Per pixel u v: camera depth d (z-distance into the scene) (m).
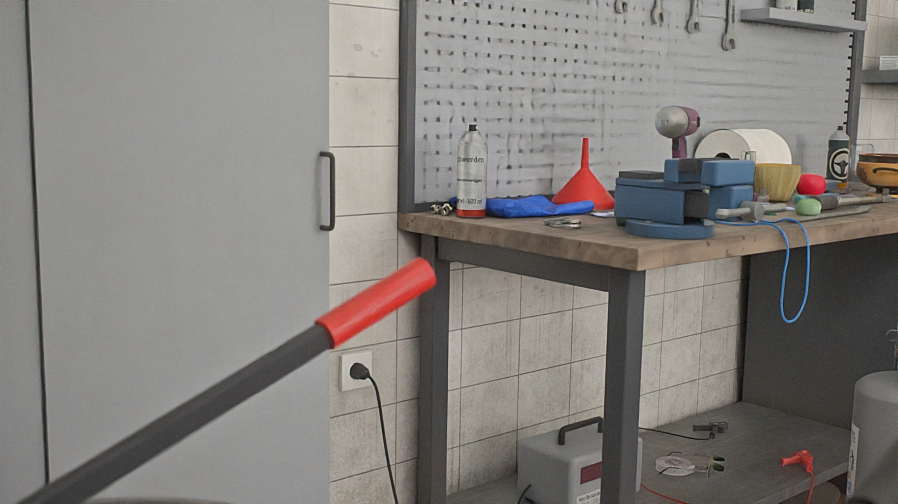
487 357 2.438
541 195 2.373
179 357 1.445
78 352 1.345
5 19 1.241
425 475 2.263
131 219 1.372
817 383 2.960
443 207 2.135
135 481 1.423
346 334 0.751
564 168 2.503
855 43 3.384
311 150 1.552
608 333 1.796
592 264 1.826
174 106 1.393
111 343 1.375
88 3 1.297
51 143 1.288
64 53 1.285
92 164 1.327
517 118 2.374
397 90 2.156
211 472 1.503
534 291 2.520
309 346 0.736
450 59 2.214
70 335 1.335
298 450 1.604
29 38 1.257
